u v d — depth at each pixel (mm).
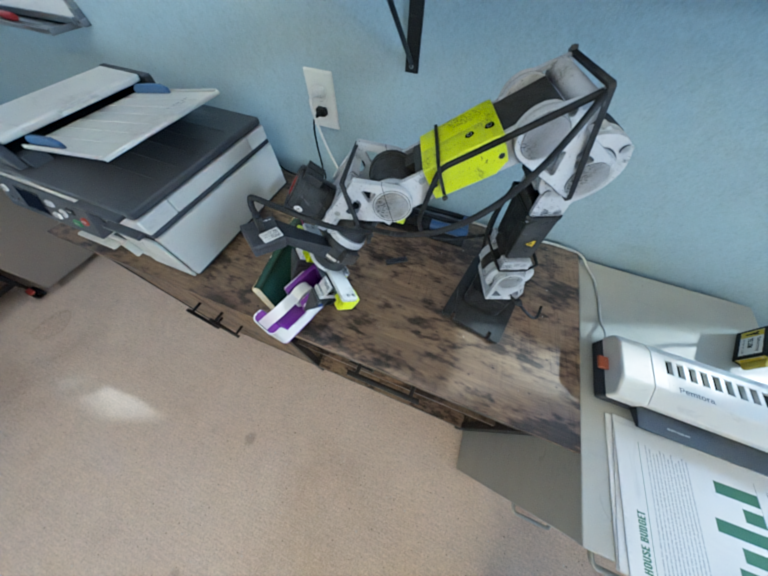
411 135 550
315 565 837
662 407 398
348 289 361
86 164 459
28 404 1075
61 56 752
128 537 866
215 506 911
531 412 426
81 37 667
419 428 1049
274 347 1131
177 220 468
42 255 1262
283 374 1154
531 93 215
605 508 377
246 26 495
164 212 443
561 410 428
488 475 700
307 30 462
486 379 453
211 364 1173
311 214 299
